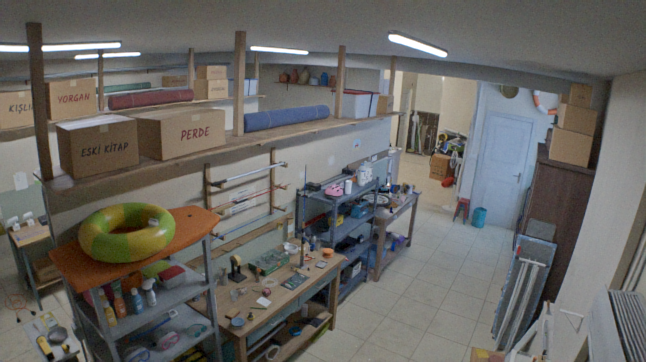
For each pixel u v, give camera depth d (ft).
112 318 5.258
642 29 2.544
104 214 5.638
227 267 9.484
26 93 9.722
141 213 5.991
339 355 10.602
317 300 12.452
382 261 15.420
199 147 7.224
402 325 12.121
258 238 10.391
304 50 16.905
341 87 12.501
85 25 5.124
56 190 4.614
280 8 4.691
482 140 20.196
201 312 7.839
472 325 12.111
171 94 15.409
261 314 8.020
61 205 5.249
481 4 3.150
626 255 4.468
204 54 23.659
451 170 29.437
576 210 8.976
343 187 11.870
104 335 4.947
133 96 13.748
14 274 11.941
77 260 4.875
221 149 7.505
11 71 14.416
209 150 7.356
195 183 7.941
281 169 10.608
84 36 6.895
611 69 5.836
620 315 3.451
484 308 13.091
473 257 17.073
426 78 36.520
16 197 10.504
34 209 11.225
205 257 6.737
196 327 7.238
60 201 5.220
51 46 7.392
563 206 9.176
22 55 11.175
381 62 17.139
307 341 11.126
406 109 36.807
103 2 3.420
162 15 5.012
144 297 6.213
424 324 12.190
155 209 5.970
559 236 9.408
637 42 3.059
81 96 11.664
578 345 5.316
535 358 6.623
